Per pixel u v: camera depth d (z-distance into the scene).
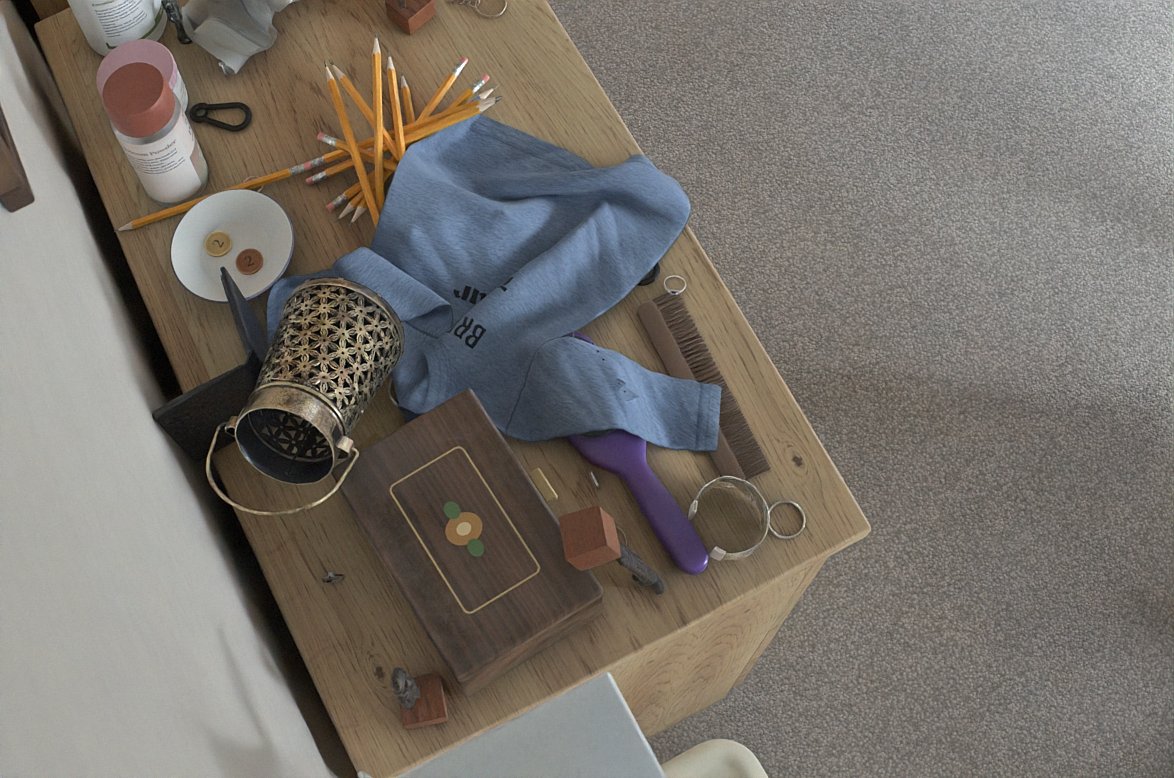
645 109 2.272
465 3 1.318
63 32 1.312
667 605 1.117
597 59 2.306
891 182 2.226
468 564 1.048
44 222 0.943
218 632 0.868
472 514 1.061
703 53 2.310
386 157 1.259
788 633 1.973
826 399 2.096
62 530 0.561
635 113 2.269
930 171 2.234
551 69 1.292
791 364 2.116
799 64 2.304
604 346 1.195
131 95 1.110
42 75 1.435
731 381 1.184
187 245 1.211
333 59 1.297
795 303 2.151
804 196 2.216
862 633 1.973
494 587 1.042
